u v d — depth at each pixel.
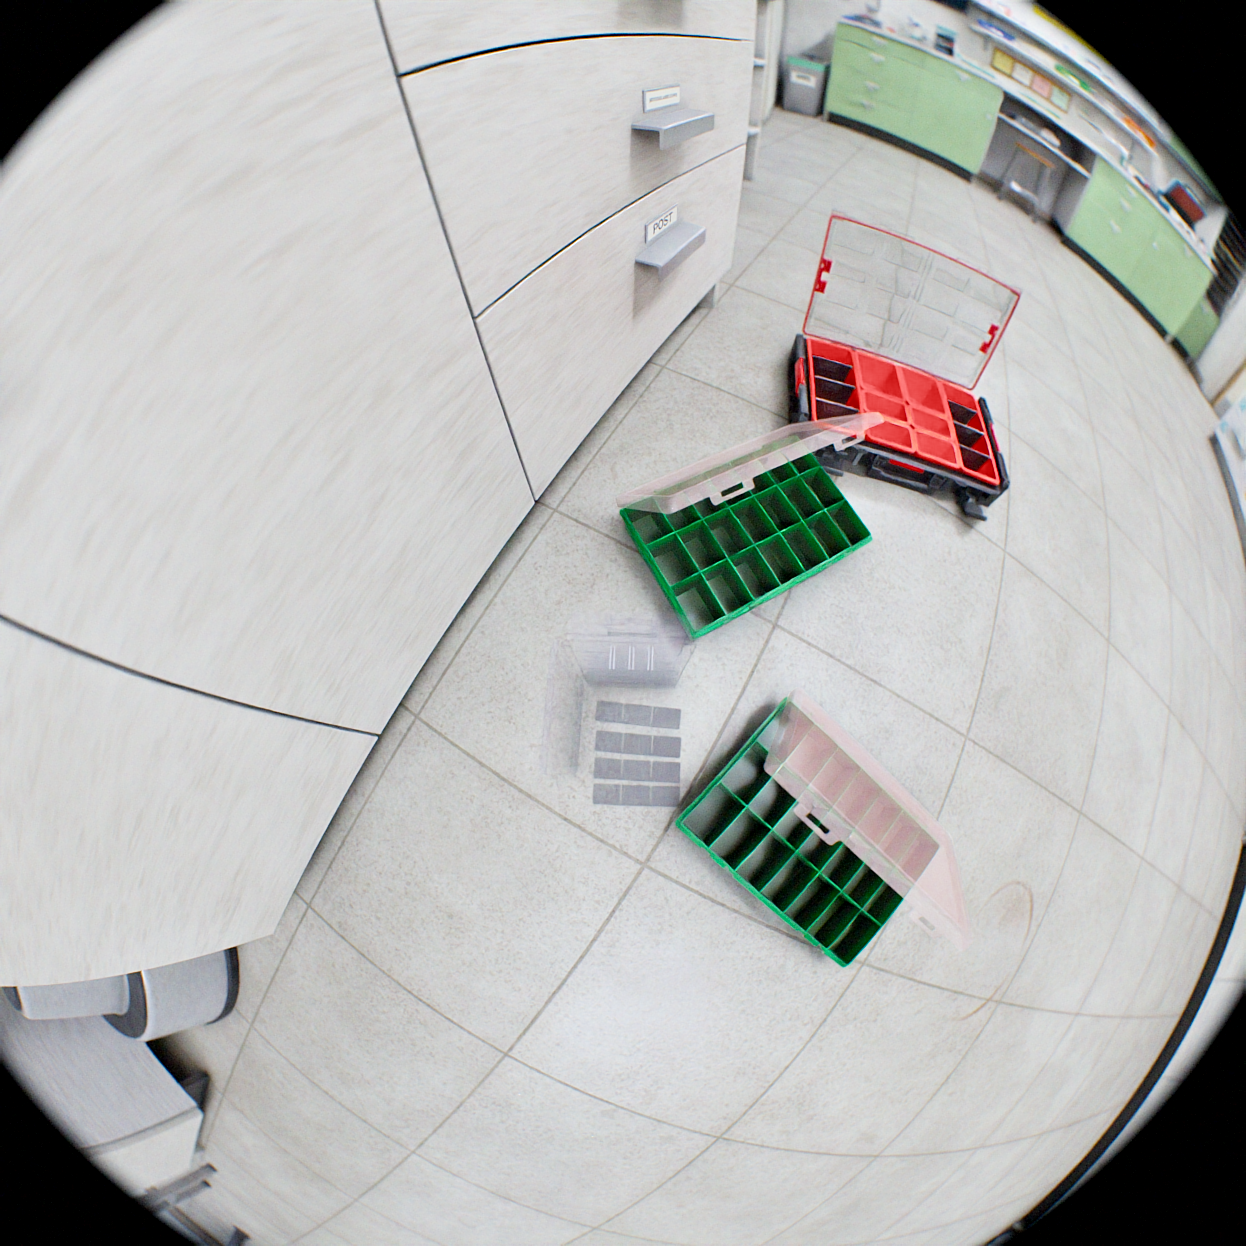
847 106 1.345
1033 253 1.019
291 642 0.280
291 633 0.277
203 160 0.069
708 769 0.515
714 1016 0.410
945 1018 0.354
